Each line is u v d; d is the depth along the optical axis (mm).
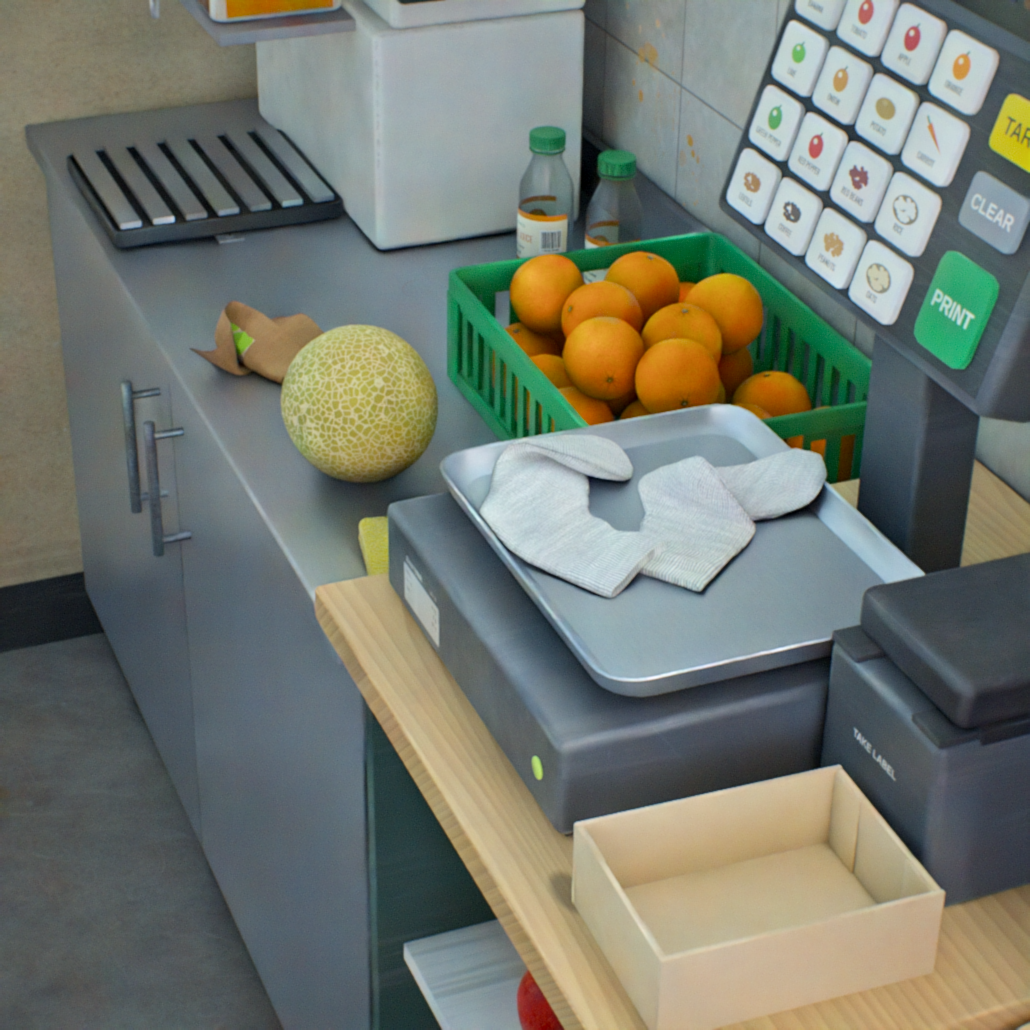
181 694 2648
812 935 1342
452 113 2463
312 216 2580
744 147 1681
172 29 2890
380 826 1909
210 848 2652
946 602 1449
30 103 2865
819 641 1507
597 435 1772
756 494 1692
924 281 1473
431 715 1633
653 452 1768
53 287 2997
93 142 2802
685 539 1636
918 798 1412
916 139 1487
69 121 2866
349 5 2472
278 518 1996
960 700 1374
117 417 2716
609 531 1642
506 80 2469
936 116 1471
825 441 1965
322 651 1967
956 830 1415
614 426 1776
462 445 2120
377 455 1985
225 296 2407
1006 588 1465
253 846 2409
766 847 1487
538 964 1416
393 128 2444
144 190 2587
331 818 2048
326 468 2012
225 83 2953
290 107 2741
